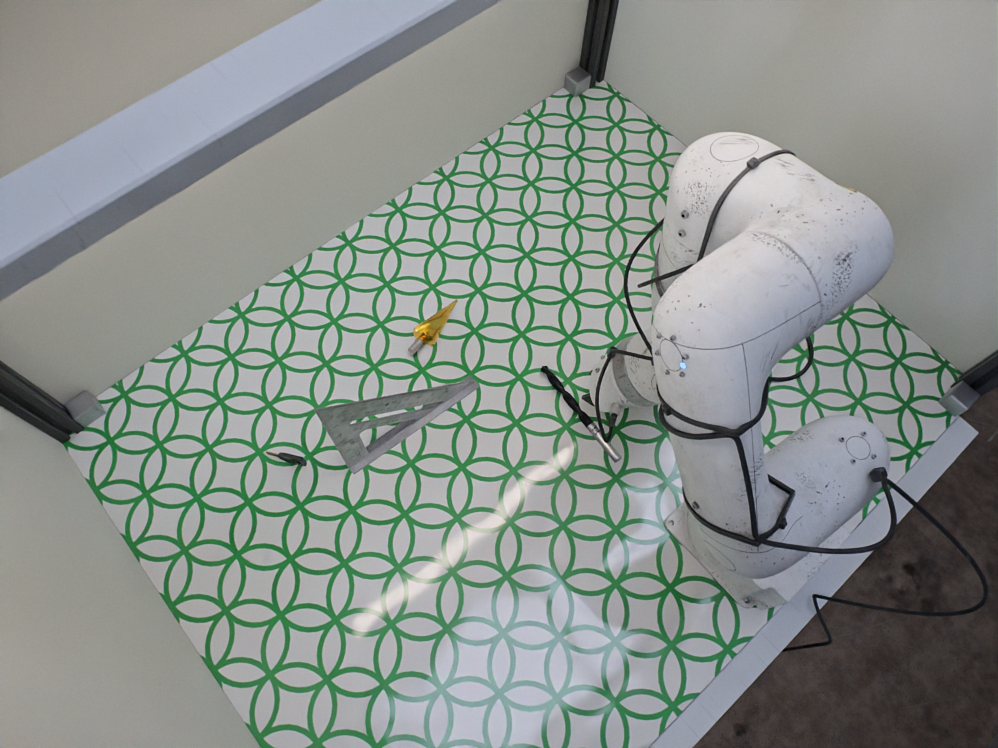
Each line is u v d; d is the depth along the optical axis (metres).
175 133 0.262
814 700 1.537
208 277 0.847
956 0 0.633
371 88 0.804
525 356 0.891
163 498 0.812
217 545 0.791
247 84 0.272
